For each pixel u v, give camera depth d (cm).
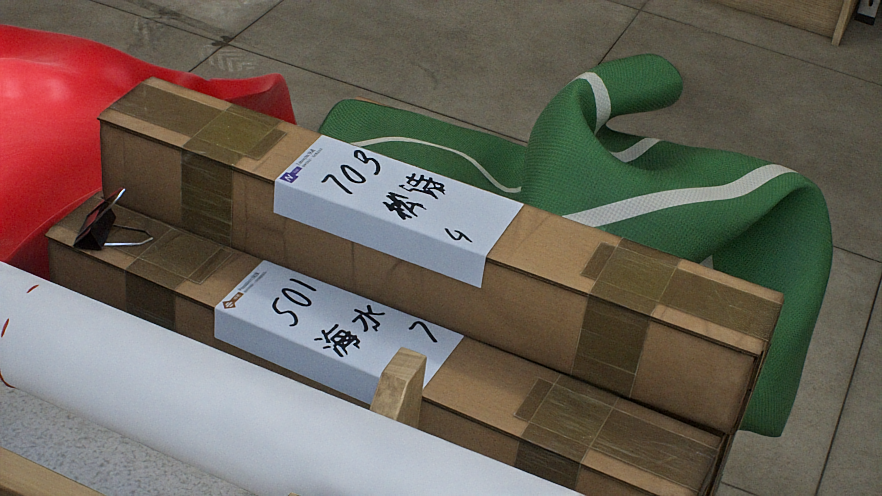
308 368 96.6
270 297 99.3
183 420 50.7
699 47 263.8
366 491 48.7
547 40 258.6
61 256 102.8
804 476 172.9
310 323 97.5
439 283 96.7
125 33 243.3
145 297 100.8
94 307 53.6
